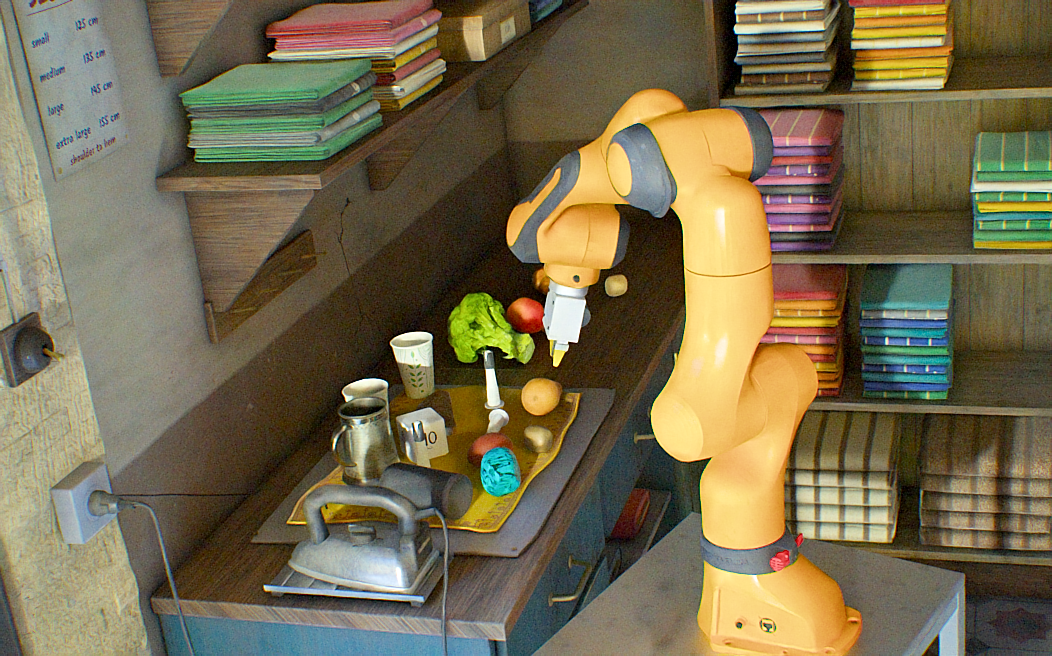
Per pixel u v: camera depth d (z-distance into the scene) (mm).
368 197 2933
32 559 1947
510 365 2897
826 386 3397
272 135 2210
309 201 2220
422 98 2543
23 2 1903
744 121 1873
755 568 1953
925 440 3478
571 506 2332
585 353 2916
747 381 1866
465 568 2179
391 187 3041
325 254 2752
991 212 3149
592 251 2219
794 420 1935
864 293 3347
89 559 2065
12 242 1900
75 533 1984
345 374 2841
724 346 1844
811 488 3517
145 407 2185
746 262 1812
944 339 3281
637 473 2798
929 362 3301
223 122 2227
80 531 1981
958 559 3443
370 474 2430
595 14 3549
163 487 2234
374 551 2111
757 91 3188
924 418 3617
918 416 3689
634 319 3063
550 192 2106
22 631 1933
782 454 1937
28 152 1919
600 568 2555
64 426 2002
